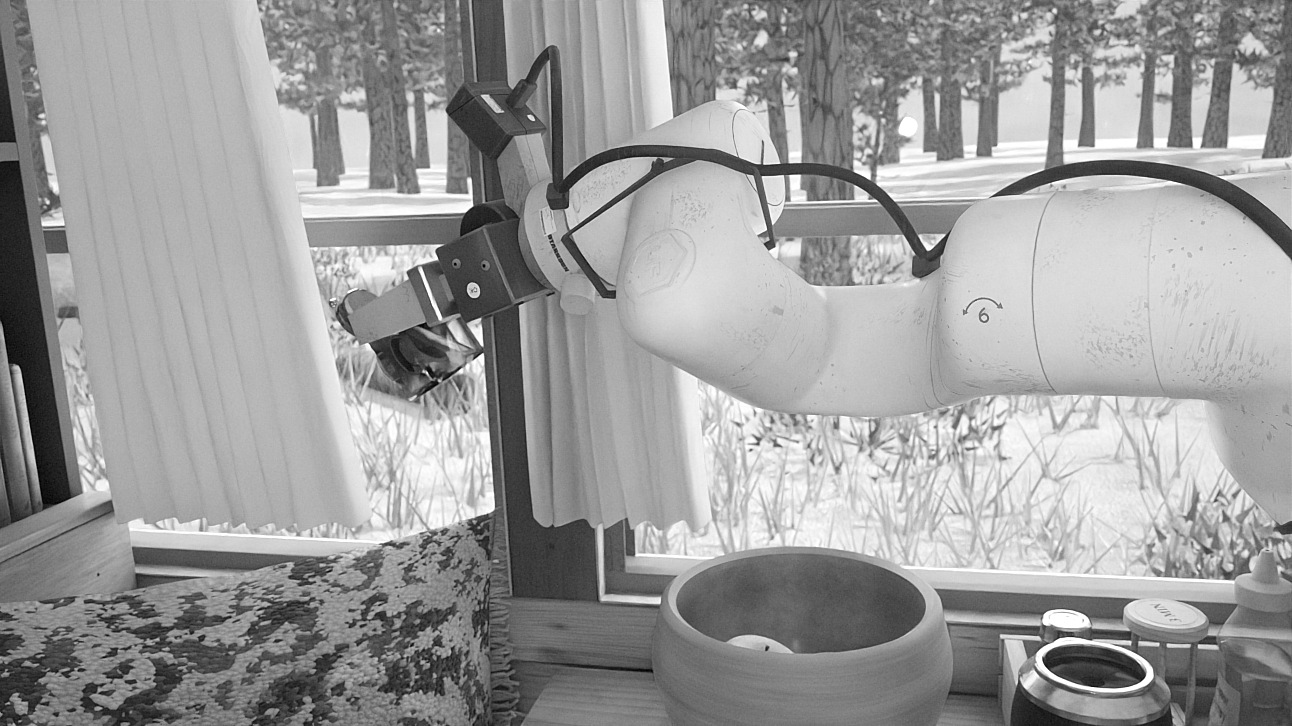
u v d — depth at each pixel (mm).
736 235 503
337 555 884
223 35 857
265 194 870
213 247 910
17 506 964
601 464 866
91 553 976
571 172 554
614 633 933
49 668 765
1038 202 422
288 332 917
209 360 932
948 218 843
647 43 769
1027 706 637
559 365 857
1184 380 389
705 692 692
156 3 853
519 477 920
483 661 922
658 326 494
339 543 1041
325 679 833
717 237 499
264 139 863
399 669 863
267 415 933
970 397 463
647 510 886
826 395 564
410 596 878
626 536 976
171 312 925
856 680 667
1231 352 370
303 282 897
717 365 521
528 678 962
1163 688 625
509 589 945
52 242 1036
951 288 426
